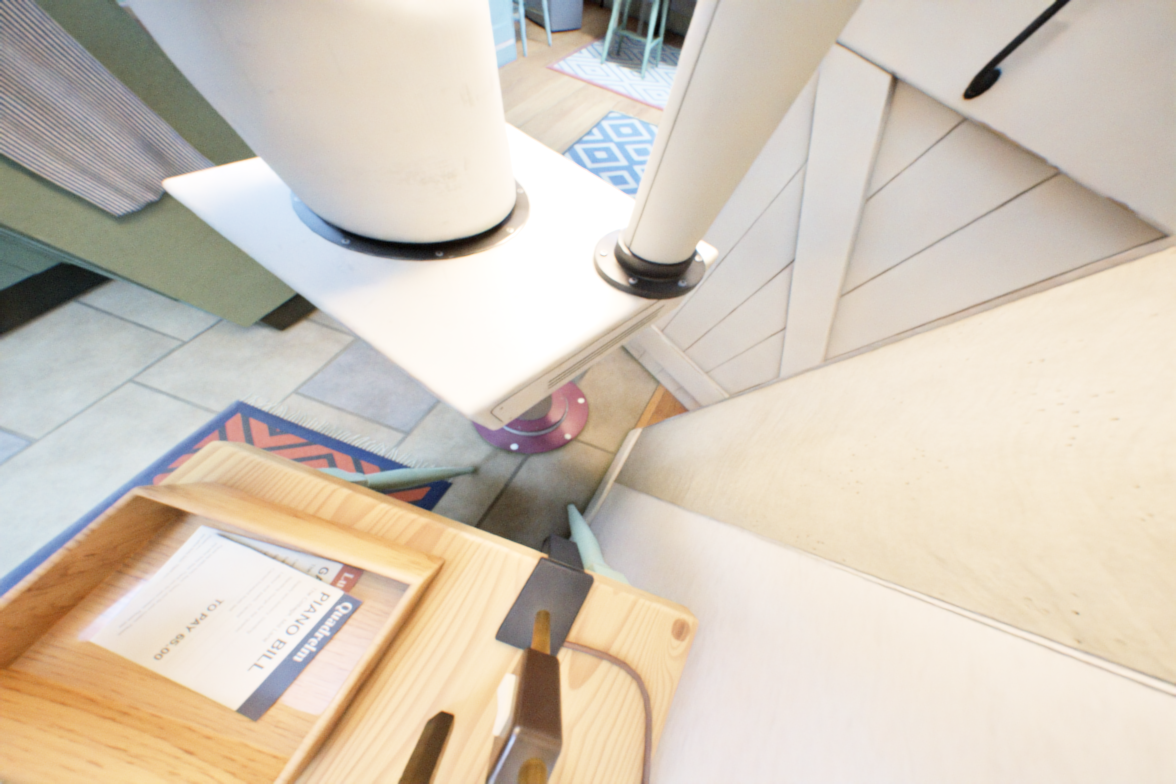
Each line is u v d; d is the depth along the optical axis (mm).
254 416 903
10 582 694
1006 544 129
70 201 535
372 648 173
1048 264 302
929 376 205
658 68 2165
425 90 104
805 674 168
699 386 925
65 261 877
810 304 498
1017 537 128
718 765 180
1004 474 143
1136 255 146
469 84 112
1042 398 147
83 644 183
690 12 2339
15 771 140
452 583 227
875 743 130
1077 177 253
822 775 139
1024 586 119
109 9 472
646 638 231
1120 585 101
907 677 133
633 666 223
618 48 2132
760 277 550
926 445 181
